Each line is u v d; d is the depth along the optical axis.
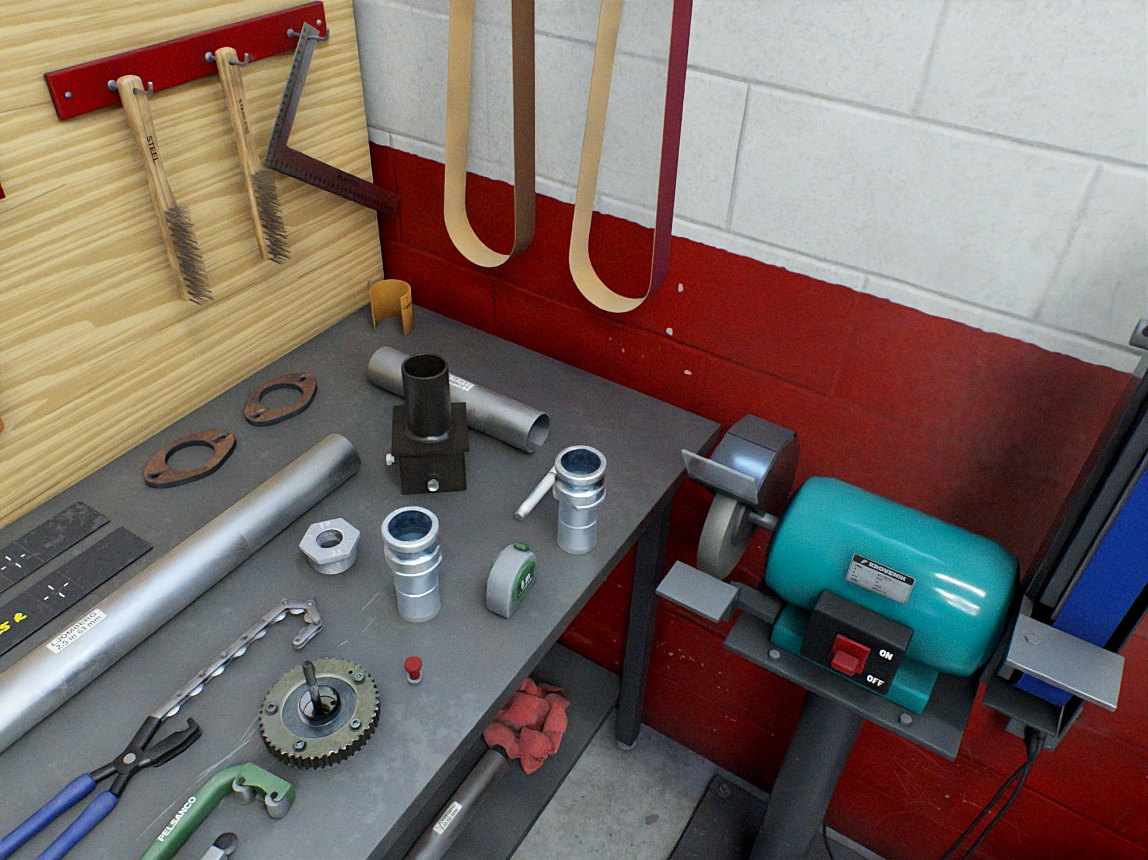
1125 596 0.878
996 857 1.592
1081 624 0.921
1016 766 1.450
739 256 1.223
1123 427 0.826
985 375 1.124
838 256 1.145
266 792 0.857
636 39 1.136
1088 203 0.960
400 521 1.010
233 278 1.318
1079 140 0.934
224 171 1.235
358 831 0.859
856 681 1.059
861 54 1.002
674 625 1.734
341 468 1.201
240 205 1.280
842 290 1.167
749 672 1.687
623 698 1.822
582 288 1.256
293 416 1.345
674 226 1.253
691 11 1.027
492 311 1.541
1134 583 0.865
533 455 1.298
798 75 1.052
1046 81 0.921
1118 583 0.874
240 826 0.859
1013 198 0.997
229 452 1.267
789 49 1.041
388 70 1.380
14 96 0.969
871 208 1.089
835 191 1.102
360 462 1.230
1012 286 1.049
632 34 1.135
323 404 1.372
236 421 1.332
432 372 1.184
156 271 1.201
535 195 1.356
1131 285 0.980
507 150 1.339
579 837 1.777
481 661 1.016
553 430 1.344
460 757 0.951
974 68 0.950
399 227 1.554
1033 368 1.087
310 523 1.174
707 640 1.704
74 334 1.132
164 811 0.867
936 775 1.562
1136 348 1.012
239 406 1.360
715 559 1.117
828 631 1.039
